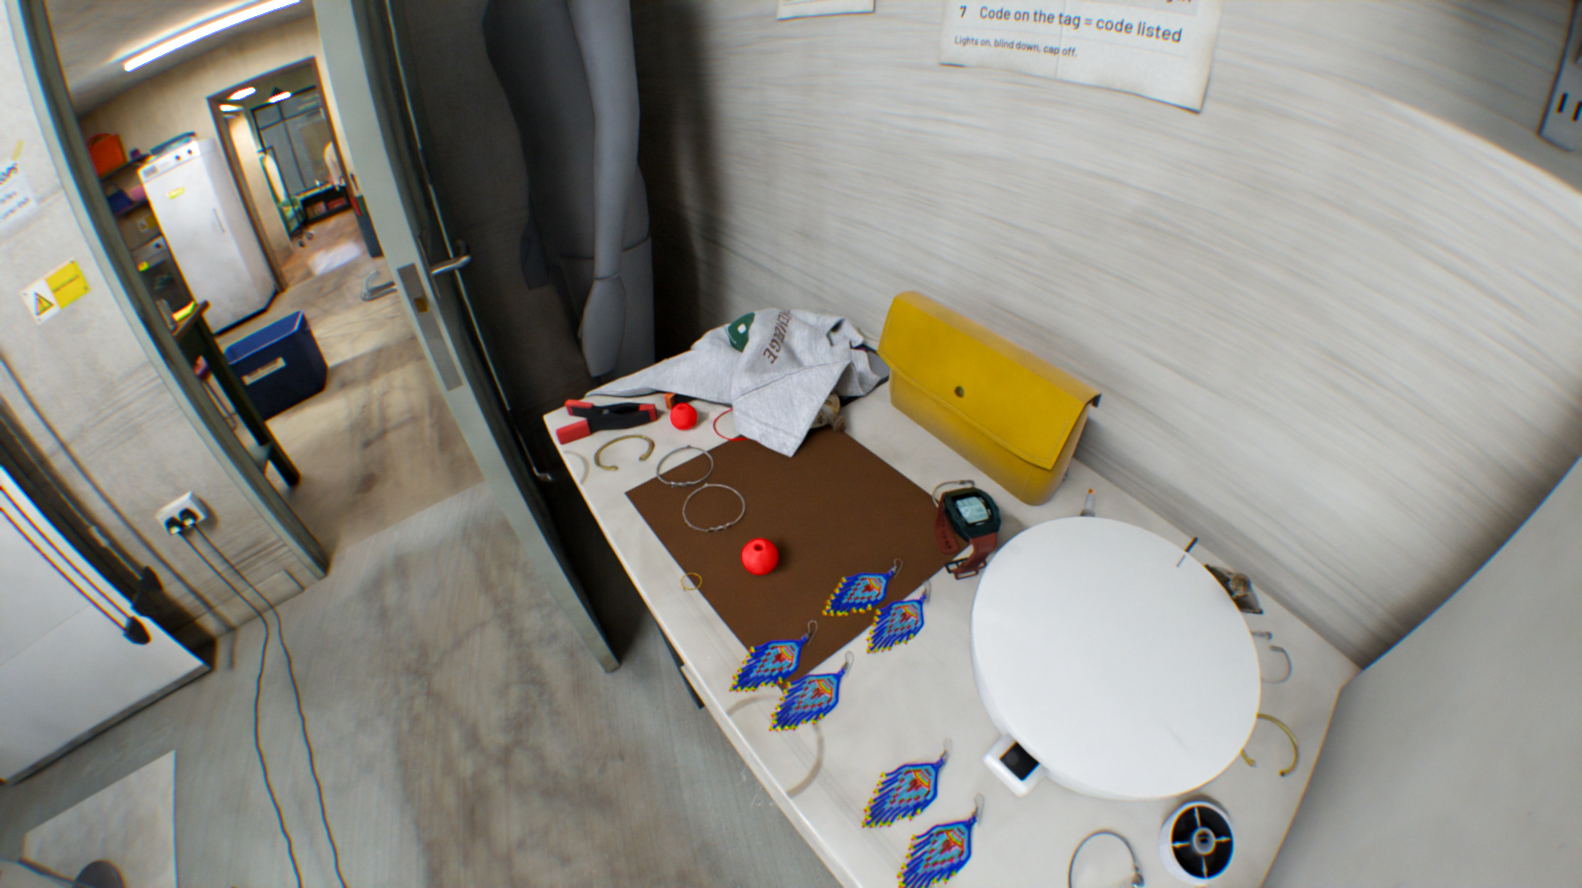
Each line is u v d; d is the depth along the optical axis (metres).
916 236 0.659
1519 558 0.165
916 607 0.425
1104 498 0.518
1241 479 0.434
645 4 0.894
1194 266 0.396
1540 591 0.134
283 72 2.682
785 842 0.948
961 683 0.375
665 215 1.257
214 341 1.266
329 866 0.751
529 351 1.527
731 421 0.612
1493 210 0.170
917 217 0.642
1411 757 0.177
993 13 0.419
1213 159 0.337
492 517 1.619
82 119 1.481
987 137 0.506
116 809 0.606
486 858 0.858
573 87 0.722
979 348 0.488
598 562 1.498
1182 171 0.365
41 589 0.541
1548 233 0.140
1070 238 0.489
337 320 2.985
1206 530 0.487
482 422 0.706
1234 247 0.358
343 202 6.503
